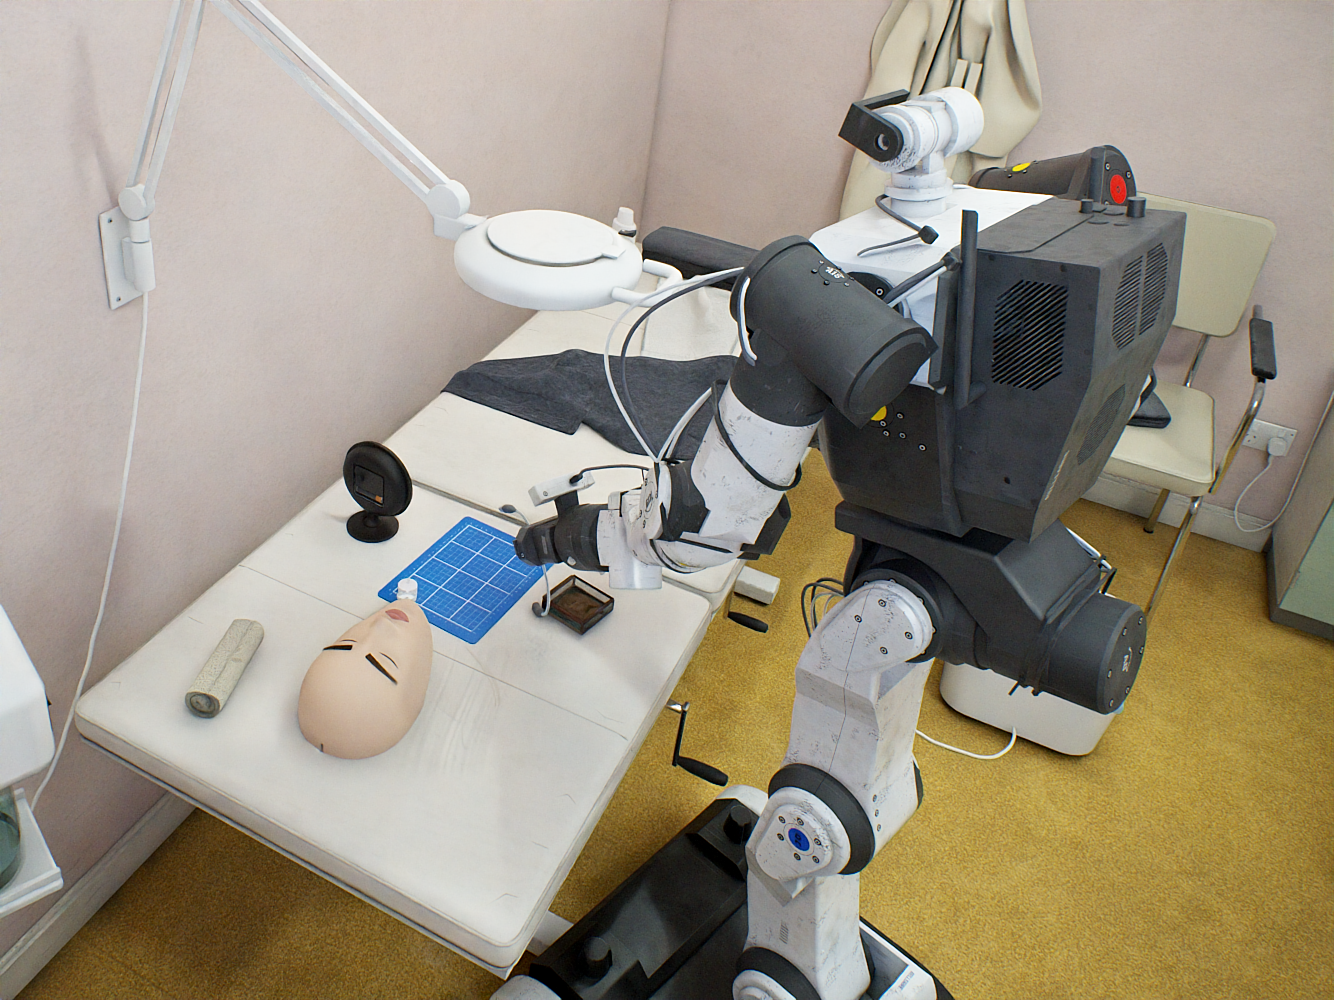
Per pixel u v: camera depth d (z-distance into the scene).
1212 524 3.022
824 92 3.065
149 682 1.557
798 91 3.098
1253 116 2.622
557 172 2.815
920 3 2.791
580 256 1.183
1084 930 2.024
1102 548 2.973
